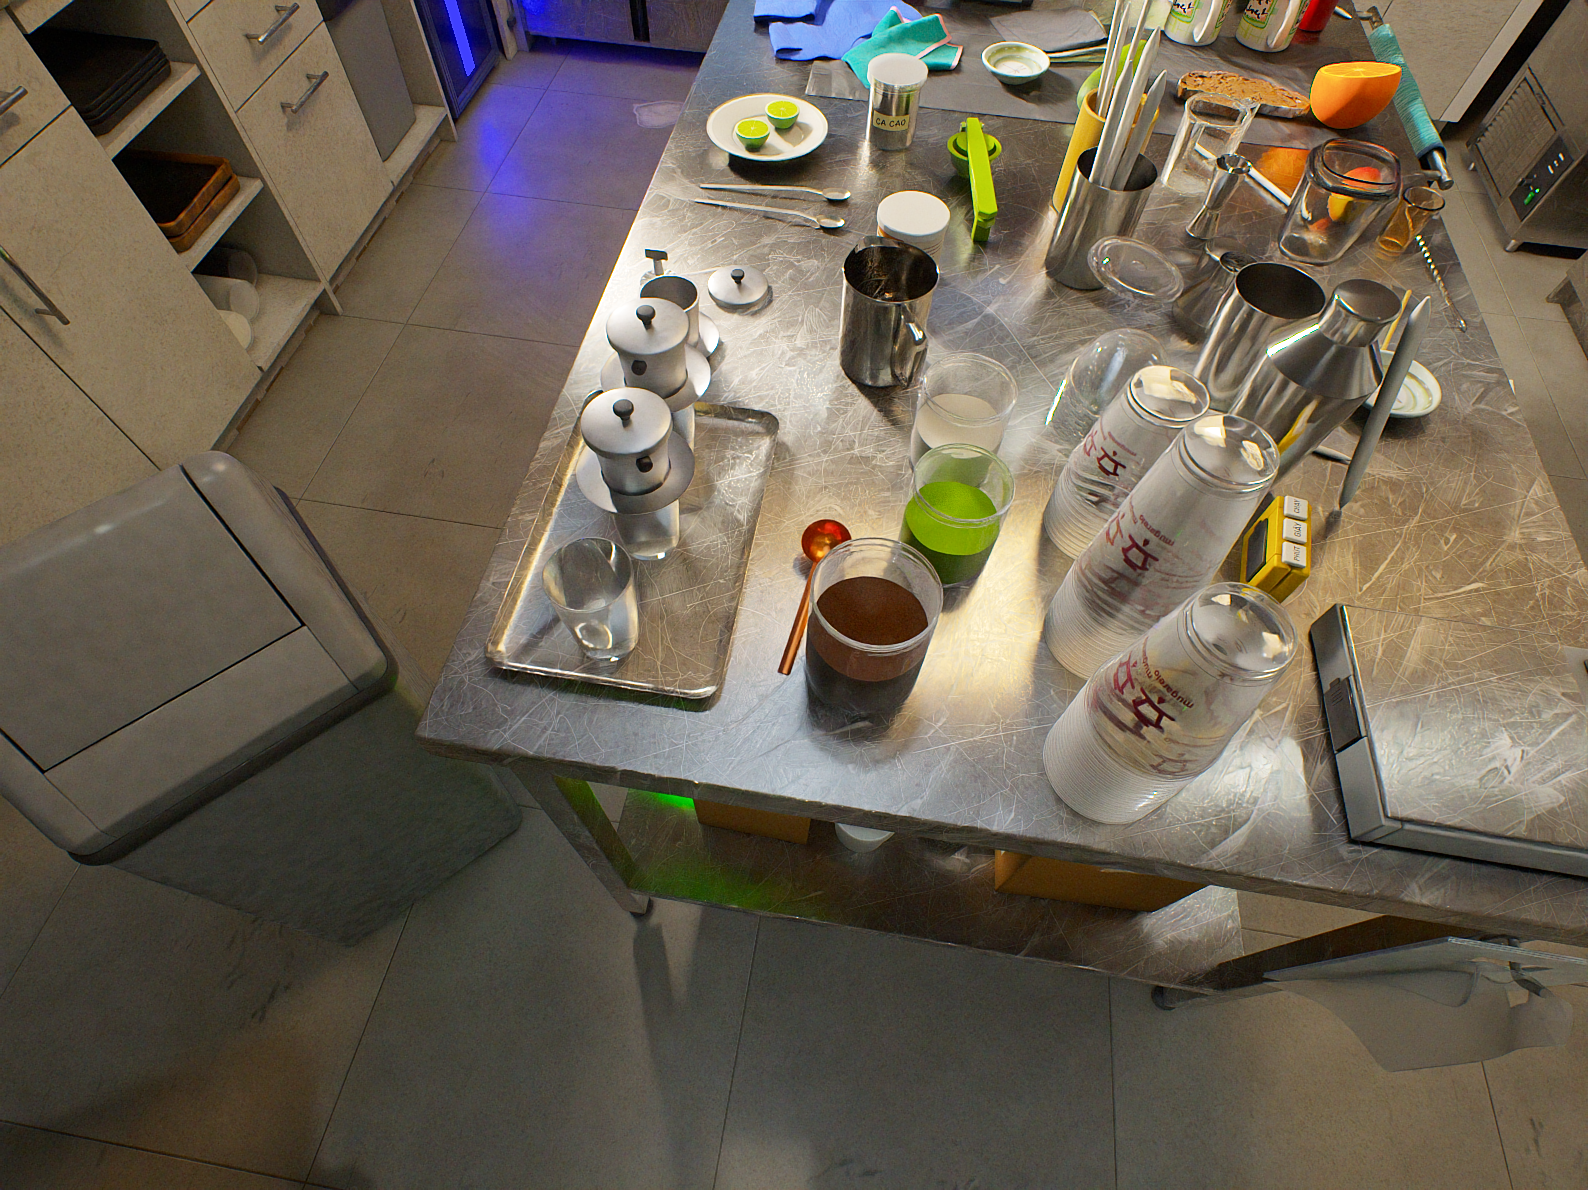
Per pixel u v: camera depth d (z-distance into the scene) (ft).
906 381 2.721
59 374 4.764
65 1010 4.327
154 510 2.638
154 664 2.704
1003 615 2.344
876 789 2.070
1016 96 3.792
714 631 2.285
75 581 2.569
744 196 3.351
